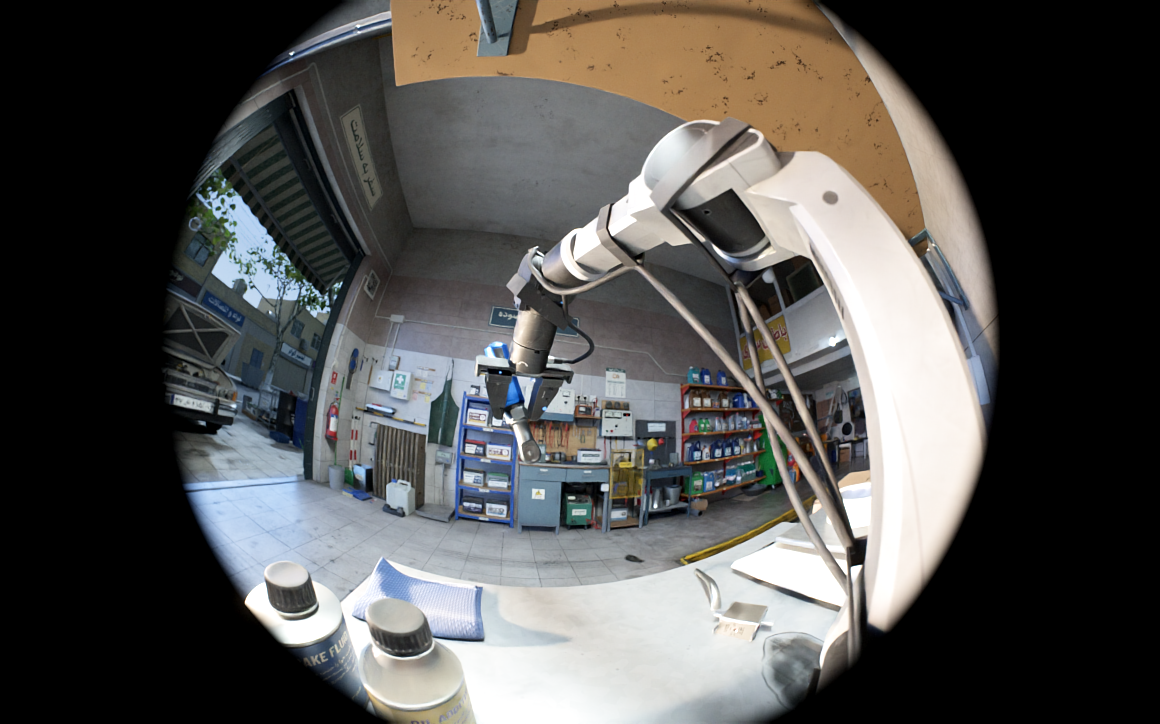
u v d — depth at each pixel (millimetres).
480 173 2865
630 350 3882
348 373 2454
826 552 61
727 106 115
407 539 1397
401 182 2719
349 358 2472
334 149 1095
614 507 2792
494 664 92
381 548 1064
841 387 4137
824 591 91
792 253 118
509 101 1865
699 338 4354
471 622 142
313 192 1255
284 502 759
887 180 81
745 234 121
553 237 4187
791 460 3461
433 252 3644
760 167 73
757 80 80
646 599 240
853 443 3114
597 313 3983
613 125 2205
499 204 3457
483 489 2490
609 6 52
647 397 3725
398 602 59
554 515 2399
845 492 194
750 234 120
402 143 2078
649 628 166
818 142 103
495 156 2624
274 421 2316
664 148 115
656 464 3306
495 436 3039
